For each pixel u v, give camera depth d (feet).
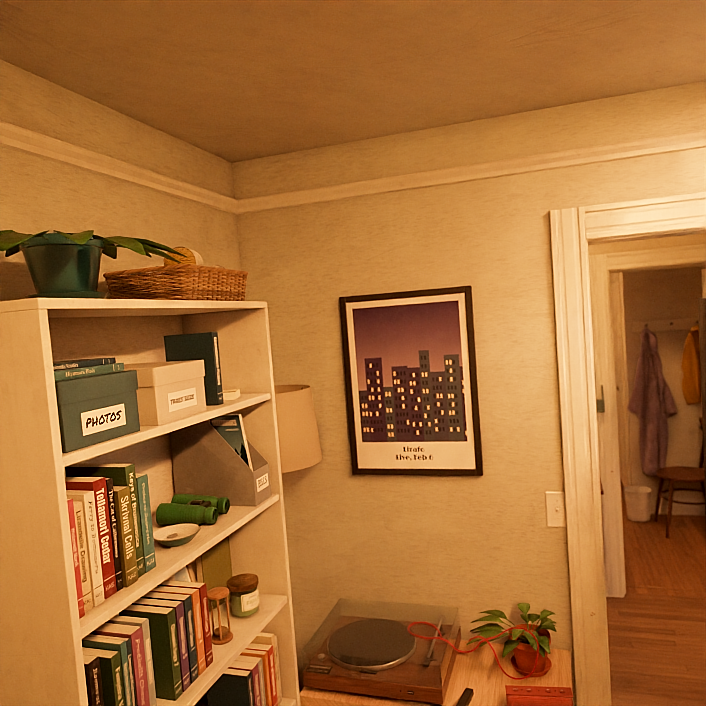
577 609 6.232
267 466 5.514
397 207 6.542
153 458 5.300
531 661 5.827
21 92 4.284
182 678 4.275
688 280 16.256
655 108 5.701
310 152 6.800
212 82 4.777
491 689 5.699
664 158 5.711
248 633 5.037
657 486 16.898
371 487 6.890
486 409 6.416
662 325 16.491
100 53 4.154
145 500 4.002
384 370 6.691
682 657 10.121
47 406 3.126
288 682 5.759
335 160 6.717
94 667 3.470
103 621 3.432
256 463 5.578
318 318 6.928
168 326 5.607
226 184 6.962
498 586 6.525
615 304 19.075
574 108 5.919
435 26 4.124
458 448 6.502
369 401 6.774
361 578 7.017
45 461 3.159
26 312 3.120
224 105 5.284
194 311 5.141
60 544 3.172
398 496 6.798
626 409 17.487
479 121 6.206
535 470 6.308
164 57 4.285
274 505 5.656
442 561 6.698
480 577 6.579
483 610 6.598
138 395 4.077
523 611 6.134
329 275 6.845
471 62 4.764
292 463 6.060
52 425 3.139
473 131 6.232
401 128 6.297
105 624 3.960
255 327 5.571
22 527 3.245
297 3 3.697
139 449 5.130
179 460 5.479
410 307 6.543
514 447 6.356
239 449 5.372
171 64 4.404
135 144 5.449
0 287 4.037
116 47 4.085
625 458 18.628
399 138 6.476
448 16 3.999
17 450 3.213
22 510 3.235
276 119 5.740
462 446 6.486
